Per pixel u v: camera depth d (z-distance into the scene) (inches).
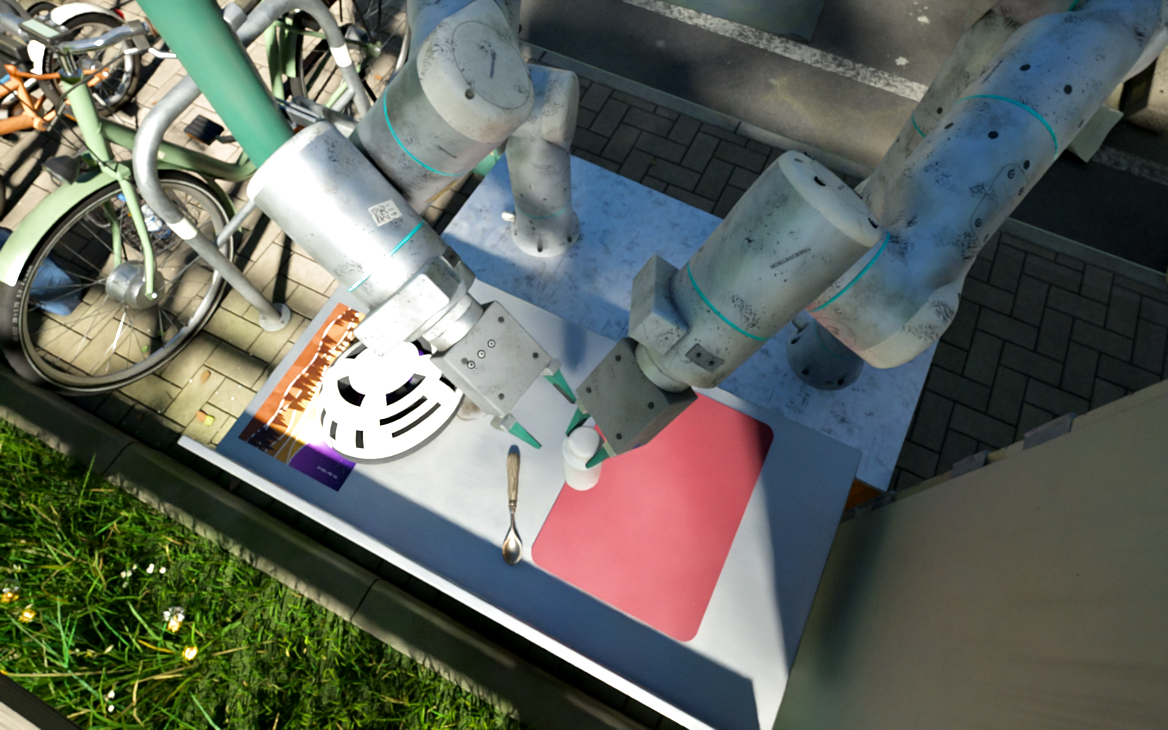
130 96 97.67
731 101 98.52
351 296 45.45
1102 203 90.65
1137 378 79.58
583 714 60.91
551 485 39.89
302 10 70.29
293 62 73.09
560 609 36.91
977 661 24.40
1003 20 25.21
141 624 64.59
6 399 73.99
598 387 23.79
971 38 26.64
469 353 23.27
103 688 59.21
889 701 29.41
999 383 79.25
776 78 100.55
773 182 17.58
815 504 39.44
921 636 29.23
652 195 56.61
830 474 40.22
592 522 38.81
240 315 83.09
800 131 96.05
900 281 20.60
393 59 102.11
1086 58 20.58
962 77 27.47
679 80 100.33
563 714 60.91
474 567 37.86
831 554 46.74
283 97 74.98
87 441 71.94
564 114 39.89
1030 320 82.90
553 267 53.50
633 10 106.91
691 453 40.60
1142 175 92.68
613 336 50.86
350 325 44.47
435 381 38.76
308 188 19.68
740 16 106.23
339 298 45.38
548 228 51.25
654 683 35.35
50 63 84.37
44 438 72.07
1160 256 86.99
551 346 43.85
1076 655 19.75
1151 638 17.43
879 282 20.59
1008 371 79.93
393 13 106.55
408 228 21.33
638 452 40.62
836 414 48.19
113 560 65.44
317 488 39.78
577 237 54.50
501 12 20.89
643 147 94.71
